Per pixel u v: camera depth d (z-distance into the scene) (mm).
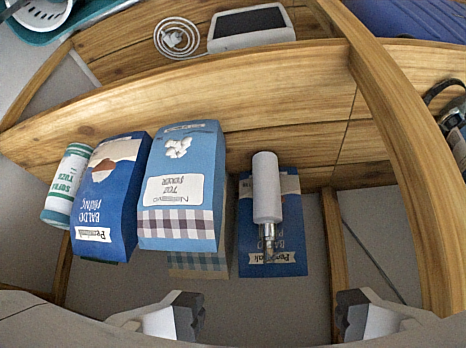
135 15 552
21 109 441
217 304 437
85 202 274
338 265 383
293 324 379
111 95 264
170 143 286
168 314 76
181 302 81
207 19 575
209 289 458
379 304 61
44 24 398
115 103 277
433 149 112
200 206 237
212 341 396
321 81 235
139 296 482
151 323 69
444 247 84
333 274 377
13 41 408
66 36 598
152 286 489
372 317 61
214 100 273
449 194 95
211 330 409
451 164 103
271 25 435
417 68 192
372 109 172
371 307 63
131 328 58
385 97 144
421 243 107
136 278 508
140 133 324
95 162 314
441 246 86
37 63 511
